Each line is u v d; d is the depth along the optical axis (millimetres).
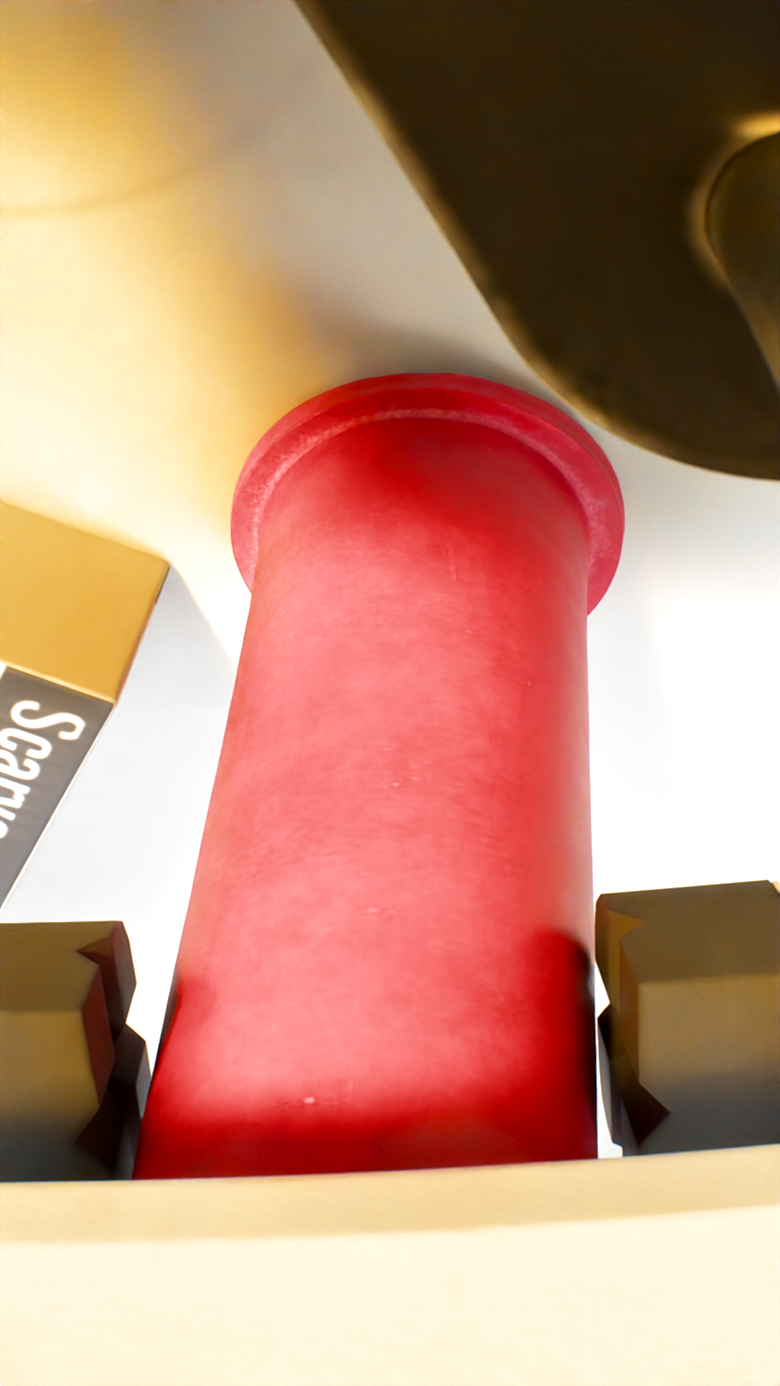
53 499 169
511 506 142
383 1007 86
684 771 186
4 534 164
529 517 142
